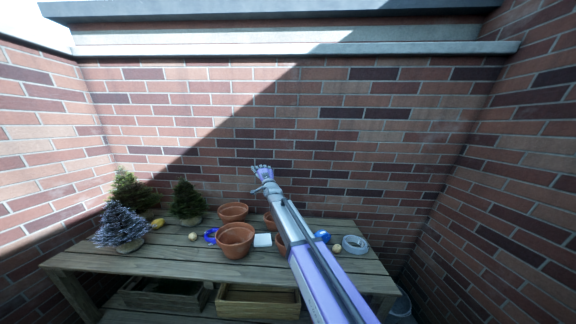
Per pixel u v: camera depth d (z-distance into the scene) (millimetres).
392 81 796
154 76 863
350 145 932
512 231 678
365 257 786
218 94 876
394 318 993
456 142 885
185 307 930
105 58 846
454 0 767
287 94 852
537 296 601
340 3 799
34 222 750
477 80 770
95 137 966
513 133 694
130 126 982
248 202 1139
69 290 772
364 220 1128
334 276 341
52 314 830
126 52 803
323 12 829
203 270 700
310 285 346
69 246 879
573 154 545
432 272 1020
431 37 870
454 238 903
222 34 930
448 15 831
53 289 828
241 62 810
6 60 650
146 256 768
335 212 1119
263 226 1009
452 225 918
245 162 1021
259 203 1135
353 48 732
